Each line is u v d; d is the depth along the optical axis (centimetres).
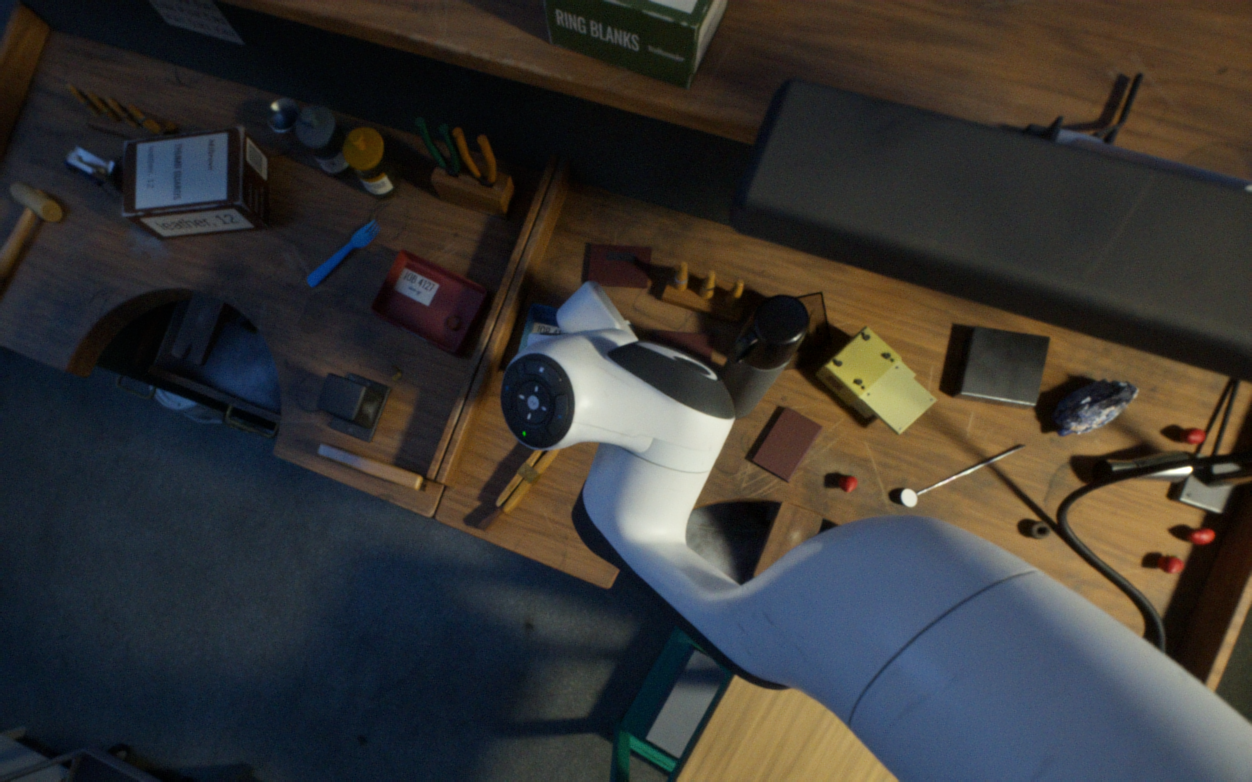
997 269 26.0
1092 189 25.4
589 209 84.9
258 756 189.7
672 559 40.4
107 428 203.2
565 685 176.3
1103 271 25.2
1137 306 25.1
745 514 102.2
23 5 95.5
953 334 77.1
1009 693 18.9
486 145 73.4
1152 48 45.1
